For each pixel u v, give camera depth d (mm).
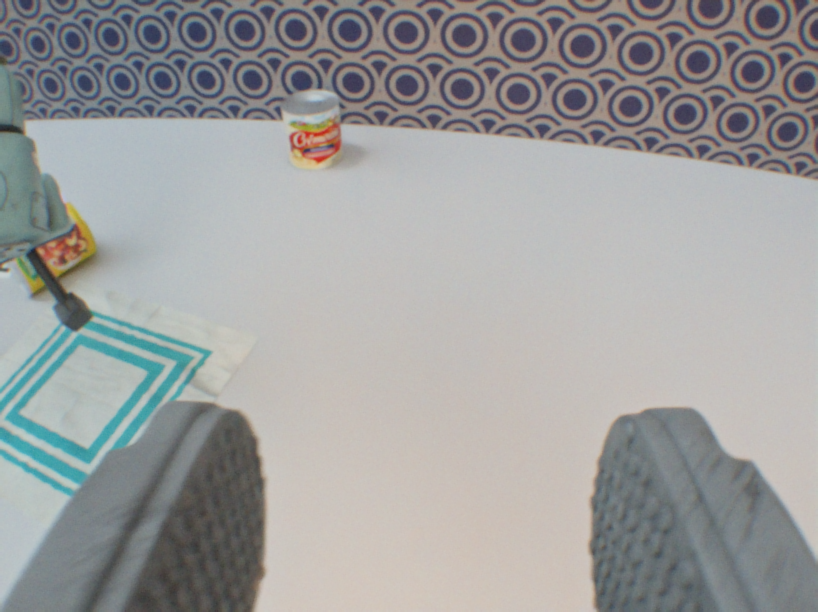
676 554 61
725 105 806
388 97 911
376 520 478
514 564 448
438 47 840
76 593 50
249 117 978
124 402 563
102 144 950
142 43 907
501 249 720
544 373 584
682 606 58
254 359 603
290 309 654
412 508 485
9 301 674
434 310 649
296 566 450
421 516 480
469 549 458
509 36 808
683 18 735
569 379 578
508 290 669
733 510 59
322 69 896
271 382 582
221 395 571
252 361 601
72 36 911
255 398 568
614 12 752
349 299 663
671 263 699
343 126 951
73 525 59
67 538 57
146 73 946
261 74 918
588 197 798
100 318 648
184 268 707
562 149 891
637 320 632
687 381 571
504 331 625
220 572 77
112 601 51
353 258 713
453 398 565
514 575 442
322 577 443
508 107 886
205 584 72
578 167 854
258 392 573
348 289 675
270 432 540
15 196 365
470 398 565
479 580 440
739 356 592
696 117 830
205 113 986
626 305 649
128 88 972
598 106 855
